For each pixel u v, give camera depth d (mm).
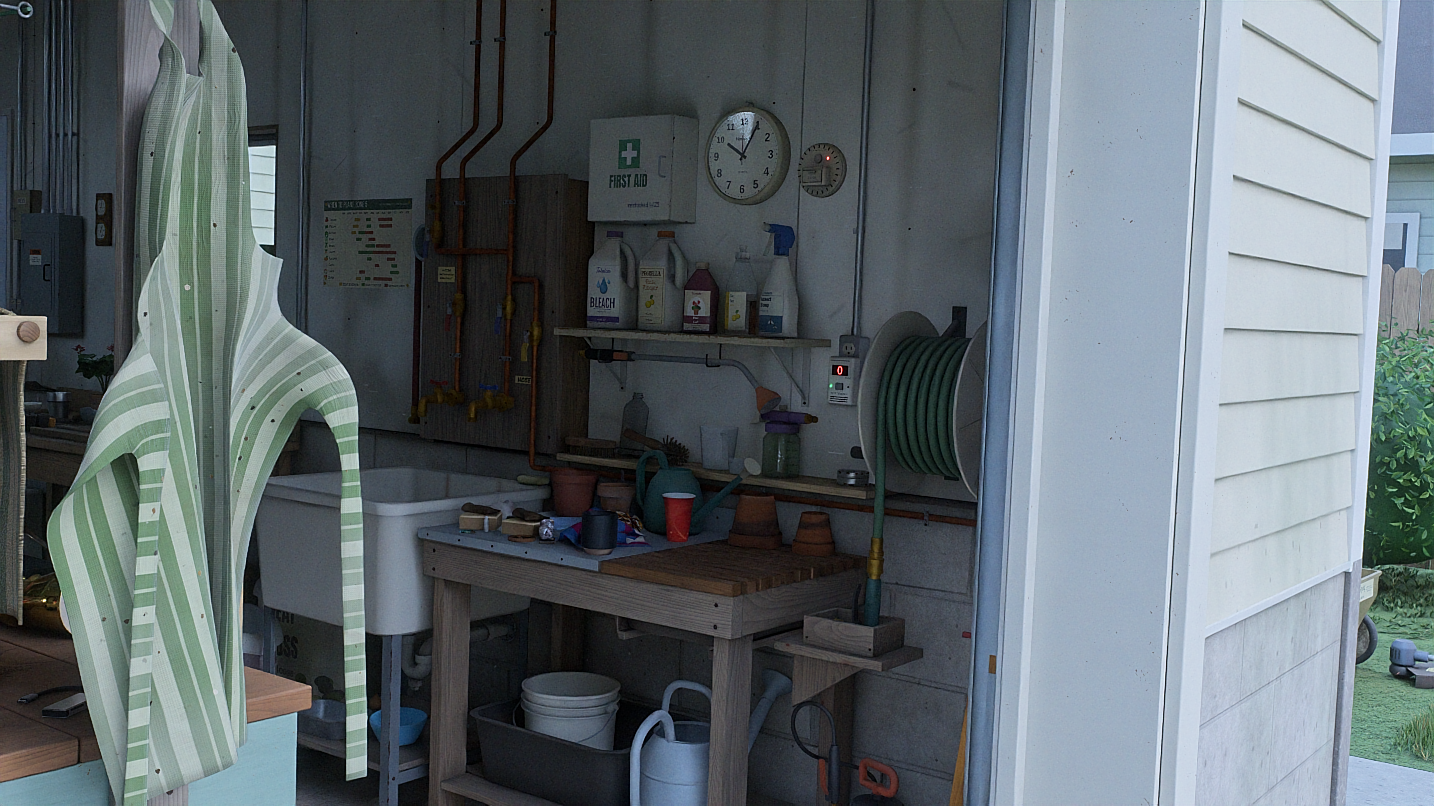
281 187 4776
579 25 3941
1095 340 2073
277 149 4784
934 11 3274
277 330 1626
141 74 1531
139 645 1432
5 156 5872
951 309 3269
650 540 3376
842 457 3459
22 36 5752
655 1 3774
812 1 3474
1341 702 2897
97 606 1429
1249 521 2329
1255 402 2334
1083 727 2101
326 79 4615
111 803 1572
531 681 3533
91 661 1425
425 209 4141
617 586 3064
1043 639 2136
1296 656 2634
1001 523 2265
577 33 3946
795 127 3516
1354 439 2847
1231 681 2327
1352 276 2779
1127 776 2062
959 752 2539
